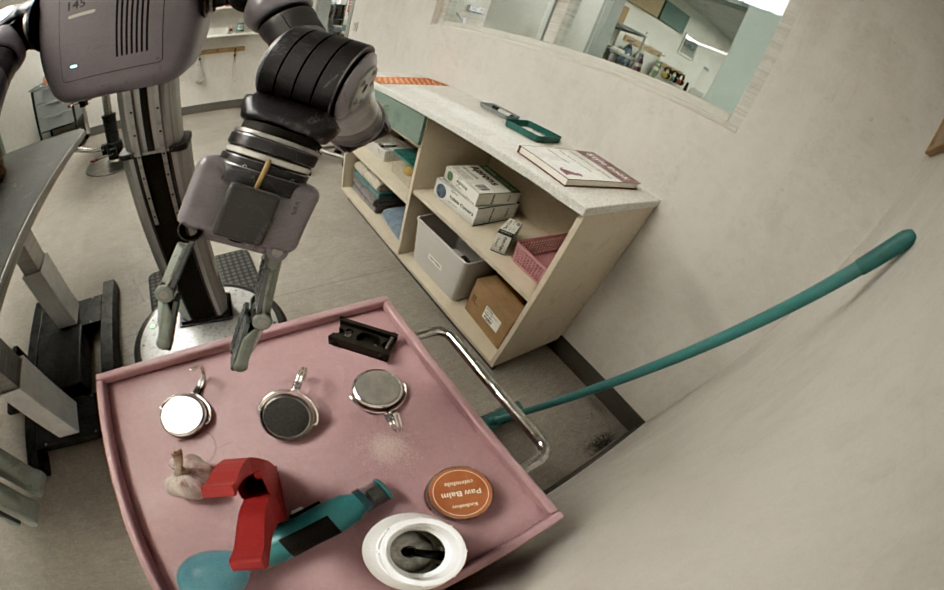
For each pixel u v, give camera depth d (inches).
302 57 6.85
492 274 61.90
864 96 16.54
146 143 22.26
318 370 17.56
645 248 44.33
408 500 13.85
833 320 14.39
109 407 12.46
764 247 31.66
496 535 13.31
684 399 41.85
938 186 8.48
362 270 69.11
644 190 40.98
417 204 61.09
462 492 13.62
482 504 13.36
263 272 9.33
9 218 17.52
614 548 9.90
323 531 10.99
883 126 16.33
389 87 53.71
